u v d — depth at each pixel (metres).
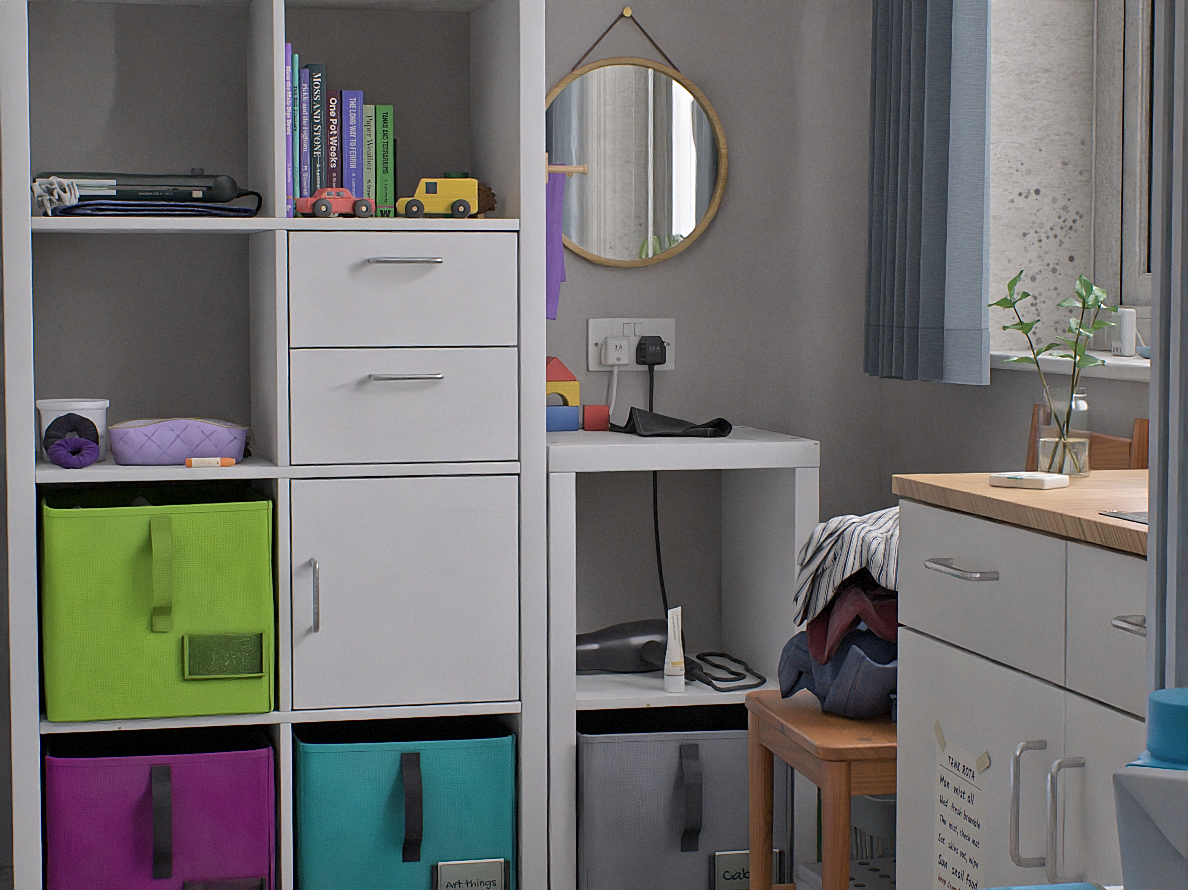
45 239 3.784
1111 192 3.638
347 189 3.519
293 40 3.852
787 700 3.286
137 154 3.807
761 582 3.835
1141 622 2.252
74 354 3.805
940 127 3.515
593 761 3.588
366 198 3.531
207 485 3.793
